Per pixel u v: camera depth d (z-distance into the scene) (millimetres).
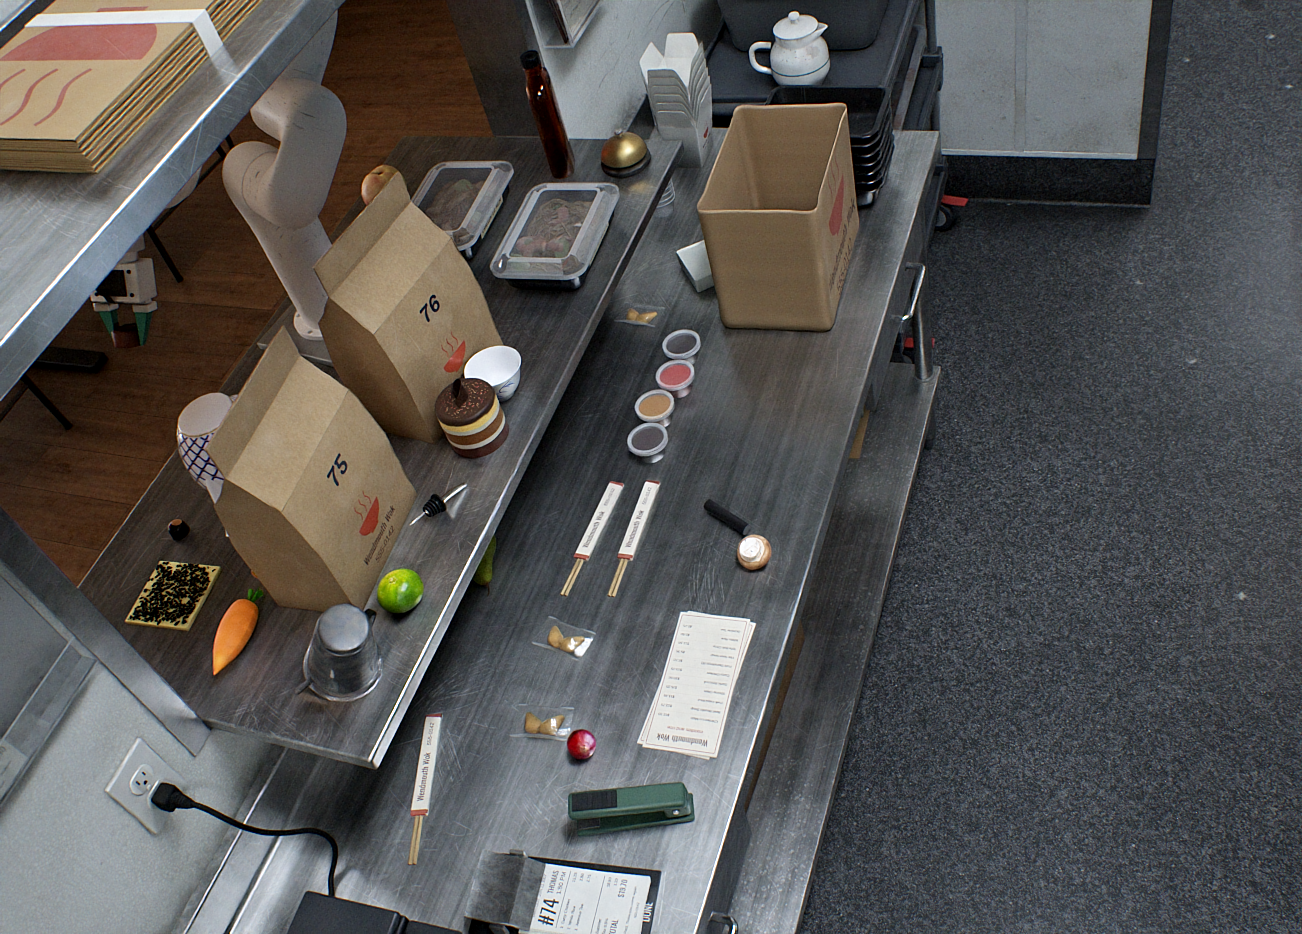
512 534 1872
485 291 1929
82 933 1348
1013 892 2201
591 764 1583
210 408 1598
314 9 1086
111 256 905
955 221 3437
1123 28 2963
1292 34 3671
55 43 1053
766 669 1620
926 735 2439
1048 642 2515
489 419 1653
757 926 2020
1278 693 2336
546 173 2109
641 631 1703
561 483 1920
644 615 1720
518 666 1709
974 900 2207
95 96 966
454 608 1544
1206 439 2762
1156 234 3230
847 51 2599
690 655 1657
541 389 1752
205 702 1510
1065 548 2655
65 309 872
